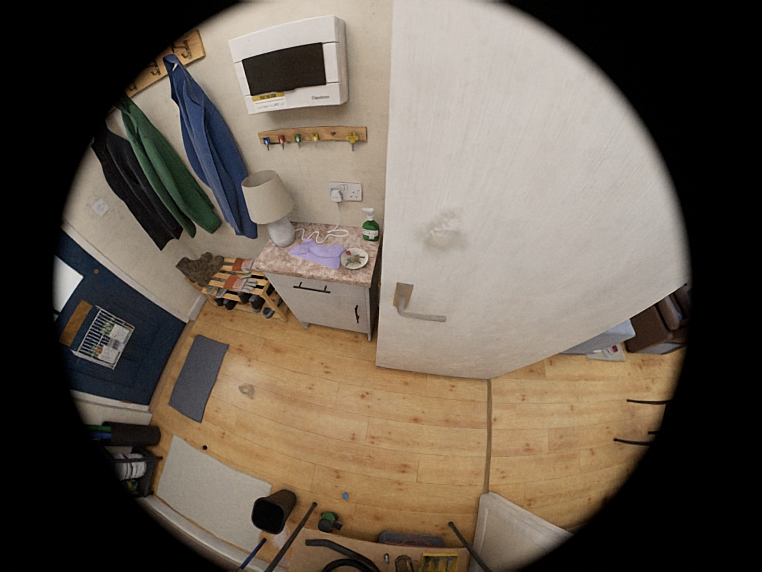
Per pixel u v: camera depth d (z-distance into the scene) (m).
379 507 0.898
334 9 0.294
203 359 1.377
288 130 0.613
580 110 0.132
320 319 1.319
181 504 0.758
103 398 0.744
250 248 1.299
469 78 0.148
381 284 0.511
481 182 0.248
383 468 1.034
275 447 1.081
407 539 0.720
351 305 1.056
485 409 1.209
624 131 0.123
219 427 1.114
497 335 0.651
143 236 1.006
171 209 0.768
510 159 0.210
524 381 1.294
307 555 0.577
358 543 0.630
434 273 0.437
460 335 0.699
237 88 0.484
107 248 0.765
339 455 1.076
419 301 0.548
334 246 0.916
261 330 1.543
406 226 0.343
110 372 0.830
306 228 0.993
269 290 1.416
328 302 1.076
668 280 0.254
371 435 1.148
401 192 0.290
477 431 1.133
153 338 1.212
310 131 0.613
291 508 0.808
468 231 0.324
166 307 1.320
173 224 1.024
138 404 1.016
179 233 1.115
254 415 1.186
